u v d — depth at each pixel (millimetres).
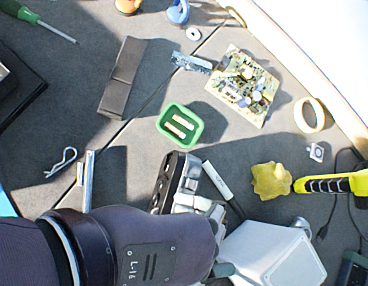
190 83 496
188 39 514
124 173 425
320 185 457
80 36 443
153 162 445
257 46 572
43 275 91
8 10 386
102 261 116
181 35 511
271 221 499
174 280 164
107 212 149
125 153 432
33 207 368
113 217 147
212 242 181
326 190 442
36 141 388
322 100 596
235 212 466
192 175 372
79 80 428
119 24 472
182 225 169
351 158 613
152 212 373
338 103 568
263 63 568
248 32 572
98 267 113
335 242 547
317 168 565
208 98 503
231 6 552
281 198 516
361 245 555
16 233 95
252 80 544
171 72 488
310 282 318
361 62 470
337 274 535
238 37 559
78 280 106
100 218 144
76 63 432
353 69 497
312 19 474
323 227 533
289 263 312
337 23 443
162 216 171
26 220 113
